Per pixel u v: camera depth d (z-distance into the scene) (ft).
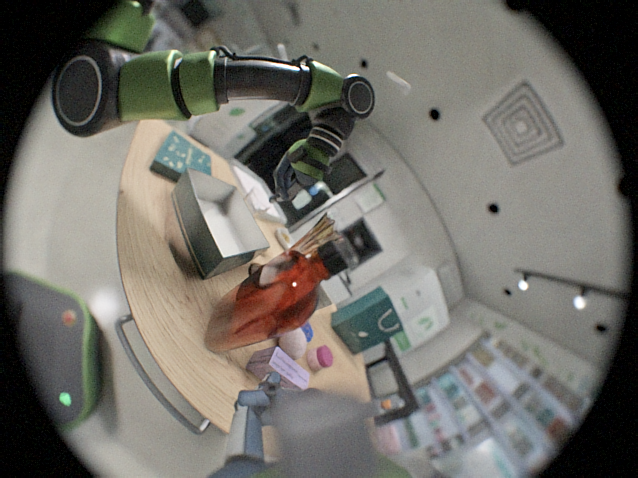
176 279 0.384
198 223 0.472
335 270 0.336
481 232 2.917
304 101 0.354
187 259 0.483
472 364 1.834
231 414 0.213
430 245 5.239
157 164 0.360
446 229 4.948
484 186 2.013
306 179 0.653
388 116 3.832
